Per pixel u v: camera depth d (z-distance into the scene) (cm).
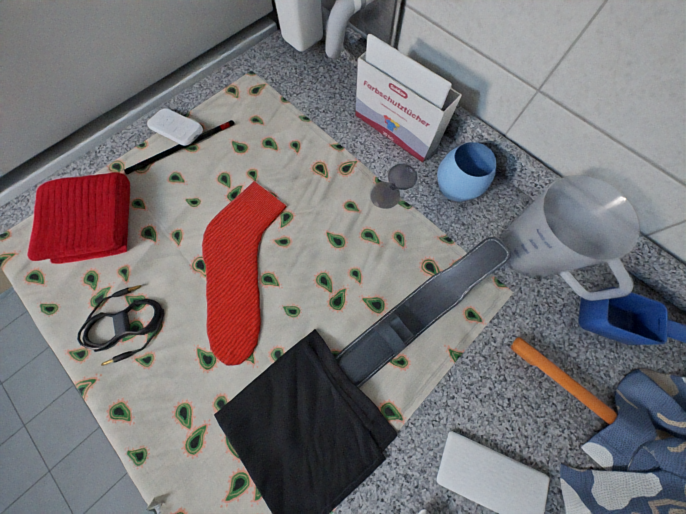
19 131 36.3
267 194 38.1
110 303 33.9
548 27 27.4
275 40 48.2
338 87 44.9
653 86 24.9
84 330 32.2
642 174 29.9
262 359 32.0
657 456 26.6
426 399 30.8
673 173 28.0
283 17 40.5
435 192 39.0
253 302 33.5
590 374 31.7
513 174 38.1
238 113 43.1
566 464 29.0
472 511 27.7
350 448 28.9
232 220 36.9
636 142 28.5
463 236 36.9
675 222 30.7
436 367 31.8
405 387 31.1
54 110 37.4
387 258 35.8
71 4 32.1
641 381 30.5
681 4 21.0
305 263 35.6
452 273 32.2
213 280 34.3
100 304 33.6
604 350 32.5
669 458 26.3
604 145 30.7
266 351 32.2
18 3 29.5
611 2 23.4
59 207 33.9
